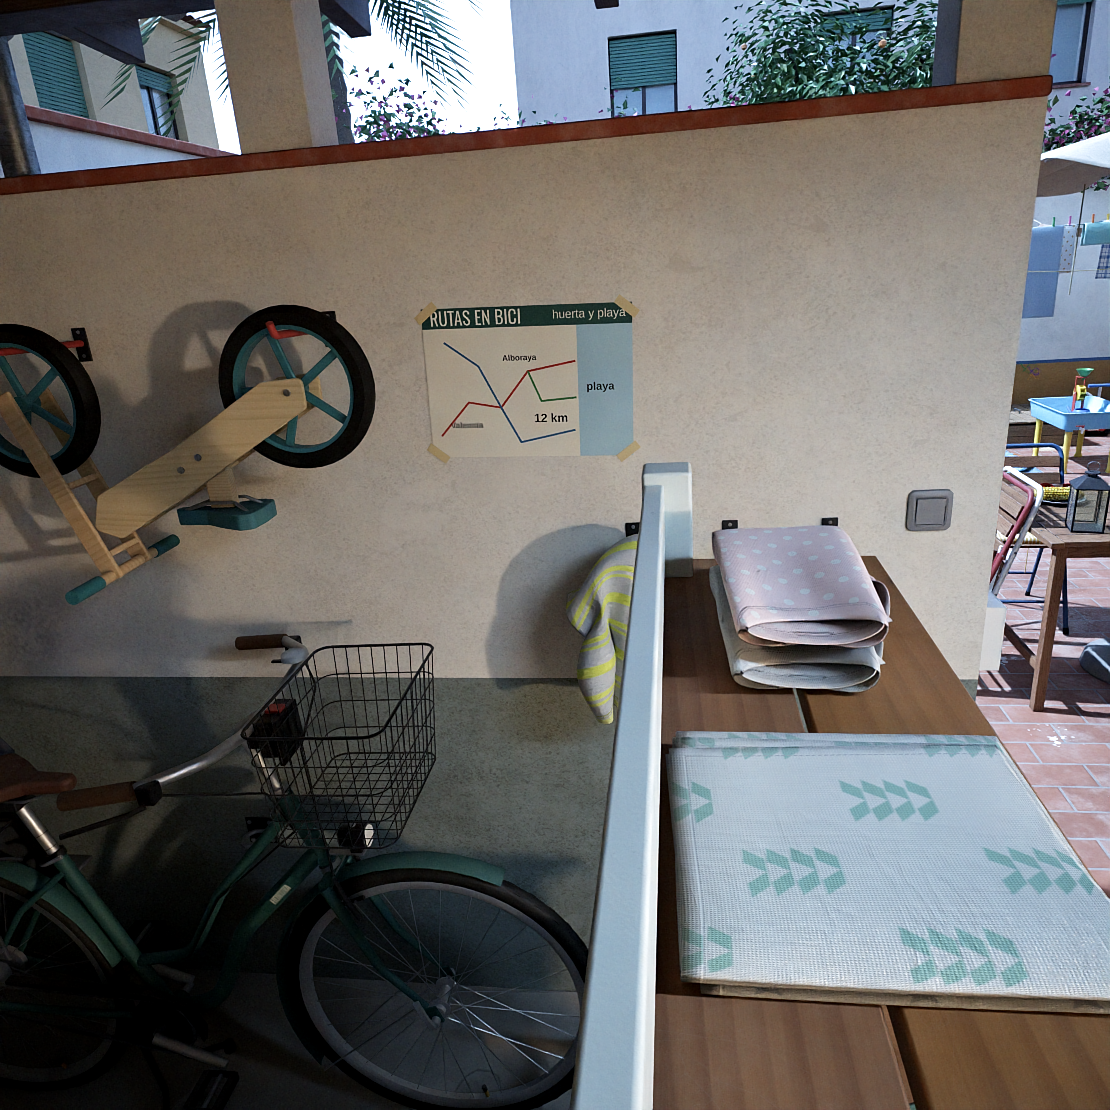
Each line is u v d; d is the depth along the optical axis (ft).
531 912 5.315
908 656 1.936
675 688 1.869
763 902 1.149
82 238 5.501
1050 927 1.069
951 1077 0.961
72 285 5.622
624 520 5.677
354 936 5.398
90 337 5.735
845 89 28.338
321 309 5.451
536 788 6.546
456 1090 6.447
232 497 5.251
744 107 4.680
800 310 5.059
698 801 1.389
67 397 5.916
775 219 4.902
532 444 5.570
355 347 4.808
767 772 1.452
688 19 38.574
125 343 5.716
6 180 5.385
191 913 7.532
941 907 1.114
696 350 5.223
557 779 6.489
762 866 1.224
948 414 5.154
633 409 5.405
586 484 5.625
